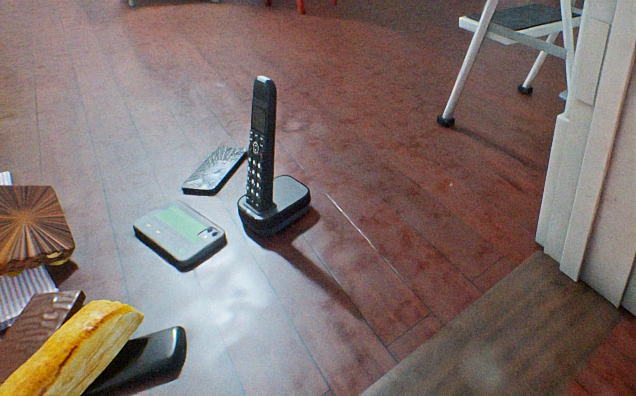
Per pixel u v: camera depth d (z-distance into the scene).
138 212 0.702
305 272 0.617
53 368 0.421
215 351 0.504
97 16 1.626
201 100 1.071
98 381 0.454
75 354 0.436
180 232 0.650
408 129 1.005
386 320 0.557
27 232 0.567
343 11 1.931
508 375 0.498
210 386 0.469
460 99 1.172
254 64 1.304
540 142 0.995
